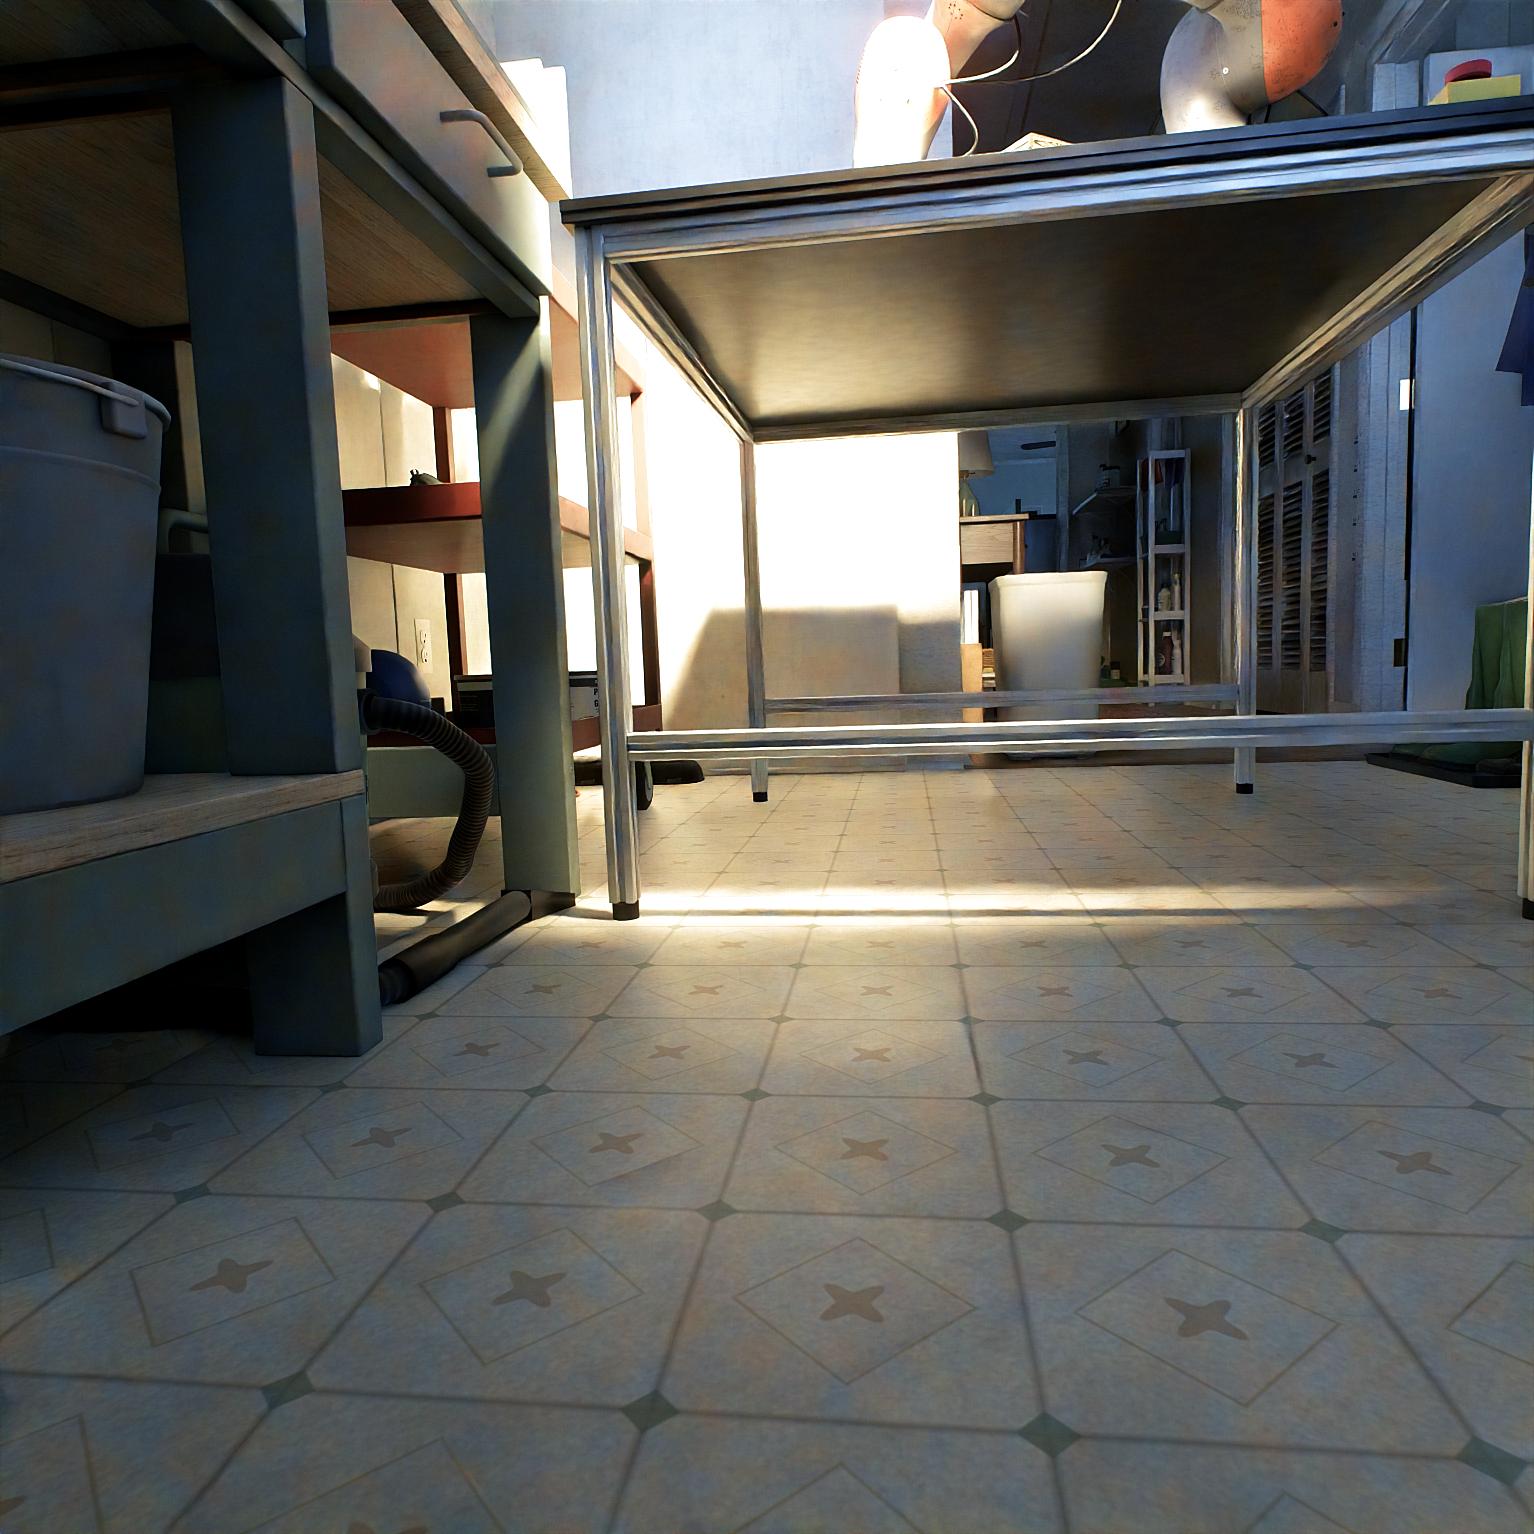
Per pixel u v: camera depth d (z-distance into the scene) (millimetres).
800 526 2717
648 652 2128
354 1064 799
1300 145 1023
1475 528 3285
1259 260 1322
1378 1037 777
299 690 785
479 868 1586
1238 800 1996
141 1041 868
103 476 624
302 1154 650
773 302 1410
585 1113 695
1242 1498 361
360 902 815
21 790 605
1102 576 2798
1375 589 3374
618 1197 583
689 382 1675
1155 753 2956
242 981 1032
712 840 1761
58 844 526
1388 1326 449
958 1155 617
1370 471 3339
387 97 849
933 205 1095
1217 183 1046
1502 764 2156
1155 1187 572
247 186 750
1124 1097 689
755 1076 747
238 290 759
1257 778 2316
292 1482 384
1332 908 1159
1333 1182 571
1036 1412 406
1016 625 2834
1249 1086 699
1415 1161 590
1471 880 1268
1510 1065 717
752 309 1435
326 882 768
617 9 2640
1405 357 3292
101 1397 434
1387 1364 426
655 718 2103
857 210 1103
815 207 1106
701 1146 641
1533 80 3139
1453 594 3311
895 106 1432
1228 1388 415
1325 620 3786
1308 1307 464
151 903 590
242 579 782
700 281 1323
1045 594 2808
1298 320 1573
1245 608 2044
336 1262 528
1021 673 2850
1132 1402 409
